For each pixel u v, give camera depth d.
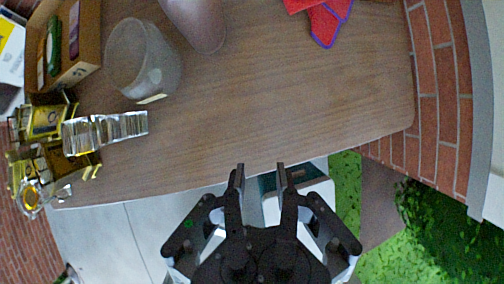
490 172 0.137
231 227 0.106
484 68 0.126
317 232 0.127
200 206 0.128
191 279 0.084
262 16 0.309
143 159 0.328
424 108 0.336
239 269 0.080
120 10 0.285
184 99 0.320
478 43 0.128
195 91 0.319
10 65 0.242
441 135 0.285
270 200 0.756
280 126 0.336
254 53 0.317
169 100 0.318
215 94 0.322
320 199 0.128
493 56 0.104
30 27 0.204
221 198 0.143
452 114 0.242
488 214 0.133
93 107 0.306
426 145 0.342
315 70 0.326
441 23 0.221
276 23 0.312
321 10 0.302
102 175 0.326
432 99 0.302
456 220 0.476
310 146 0.344
